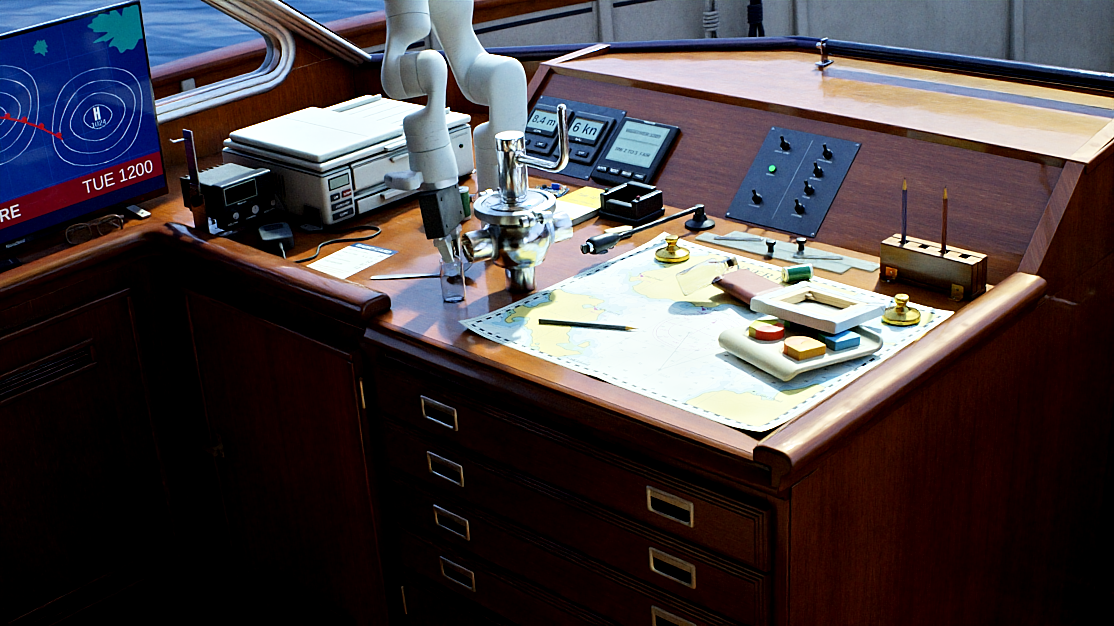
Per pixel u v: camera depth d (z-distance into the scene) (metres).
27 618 2.860
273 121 3.006
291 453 2.702
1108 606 2.946
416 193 2.956
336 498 2.643
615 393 2.100
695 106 2.905
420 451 2.404
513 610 2.374
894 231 2.521
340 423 2.547
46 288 2.678
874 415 1.970
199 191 2.792
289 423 2.670
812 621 2.023
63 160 2.853
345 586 2.731
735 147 2.800
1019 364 2.349
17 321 2.653
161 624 3.058
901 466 2.117
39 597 2.792
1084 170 2.376
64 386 2.736
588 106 3.058
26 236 2.831
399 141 2.885
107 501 2.866
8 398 2.641
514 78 2.598
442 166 2.350
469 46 2.596
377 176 2.862
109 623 2.932
